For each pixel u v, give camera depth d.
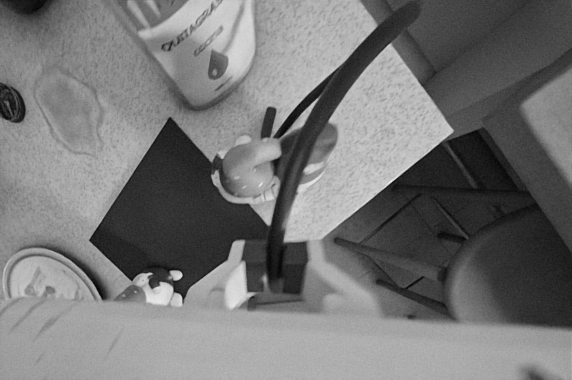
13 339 0.062
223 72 0.201
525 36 0.329
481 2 0.600
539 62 0.224
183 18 0.135
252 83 0.233
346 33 0.207
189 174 0.274
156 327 0.057
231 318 0.056
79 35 0.249
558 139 0.190
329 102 0.068
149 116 0.263
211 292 0.074
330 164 0.244
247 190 0.179
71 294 0.374
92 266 0.355
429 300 0.756
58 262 0.343
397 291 0.931
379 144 0.230
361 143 0.233
